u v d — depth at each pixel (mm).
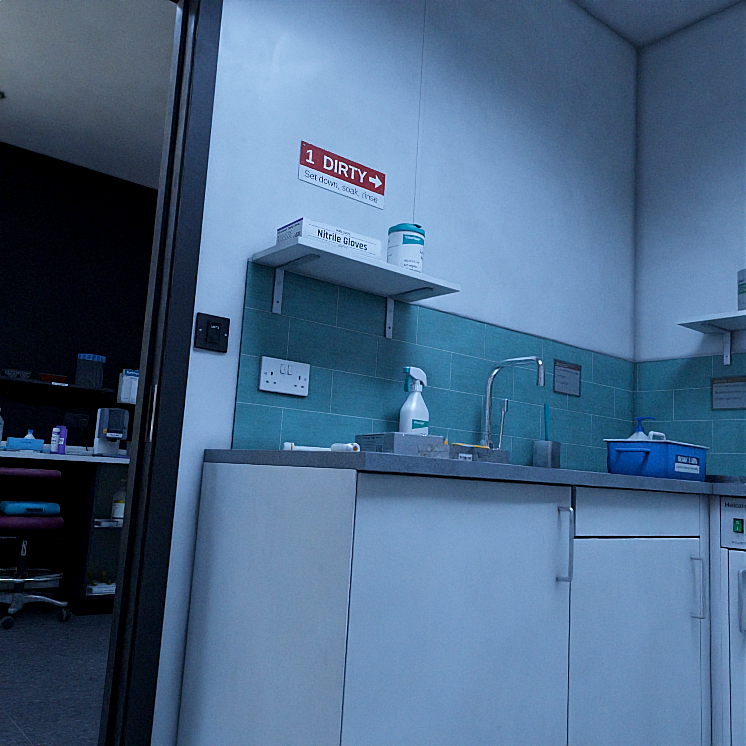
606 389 2792
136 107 3904
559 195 2699
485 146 2453
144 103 3855
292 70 1969
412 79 2256
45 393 4494
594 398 2738
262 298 1850
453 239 2322
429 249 2251
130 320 4864
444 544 1381
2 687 2798
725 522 1991
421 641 1327
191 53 1782
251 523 1506
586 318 2754
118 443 4575
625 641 1733
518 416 2453
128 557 1647
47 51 3427
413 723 1302
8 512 3901
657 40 3062
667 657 1842
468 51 2431
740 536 1956
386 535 1293
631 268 2978
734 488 1965
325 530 1304
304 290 1934
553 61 2733
